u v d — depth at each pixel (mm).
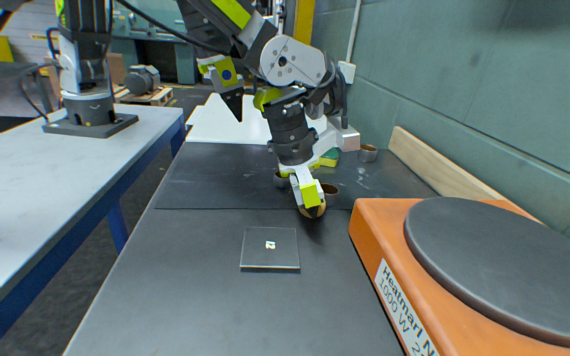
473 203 381
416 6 711
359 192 552
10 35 4987
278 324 294
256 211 470
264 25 289
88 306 1181
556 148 382
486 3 500
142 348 261
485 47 500
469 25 538
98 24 524
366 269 356
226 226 429
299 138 378
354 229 397
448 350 212
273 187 541
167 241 389
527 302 238
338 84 368
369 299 332
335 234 434
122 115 691
